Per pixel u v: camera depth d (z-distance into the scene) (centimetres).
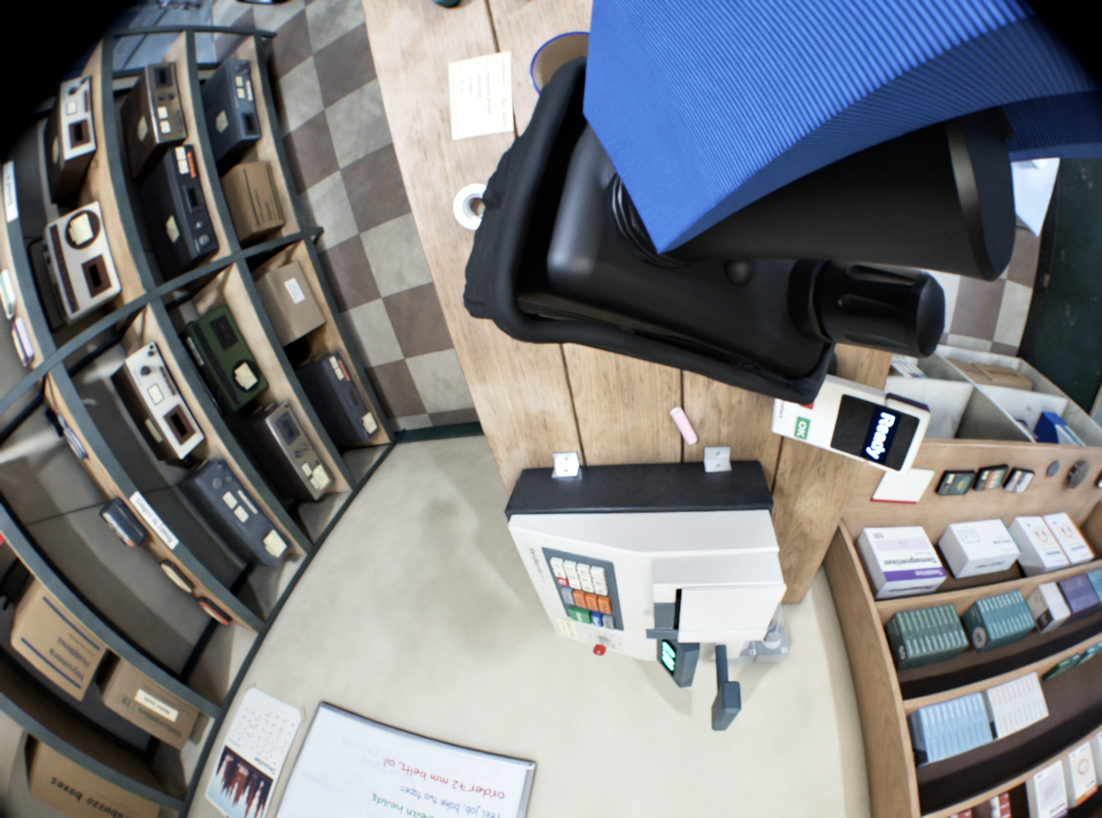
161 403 67.1
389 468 161.0
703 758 61.2
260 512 105.0
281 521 110.0
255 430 112.0
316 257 114.3
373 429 161.6
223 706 74.9
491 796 60.3
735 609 44.9
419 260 124.4
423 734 72.5
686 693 72.3
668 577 44.6
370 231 116.0
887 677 50.8
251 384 104.2
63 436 44.1
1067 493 55.9
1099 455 43.6
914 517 75.7
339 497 151.5
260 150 76.0
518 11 18.8
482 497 133.3
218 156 66.0
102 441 46.3
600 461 61.0
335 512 143.4
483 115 28.6
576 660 82.8
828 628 75.1
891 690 48.5
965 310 94.4
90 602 52.4
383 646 92.0
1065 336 61.8
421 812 57.8
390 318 142.7
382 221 113.2
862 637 62.8
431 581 107.5
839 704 61.6
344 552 123.4
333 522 135.4
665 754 63.4
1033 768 23.9
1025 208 23.1
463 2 17.4
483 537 118.1
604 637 68.7
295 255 109.9
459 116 28.6
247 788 57.9
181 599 90.5
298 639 96.1
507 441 60.9
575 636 73.5
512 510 56.6
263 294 102.9
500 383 53.7
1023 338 87.6
